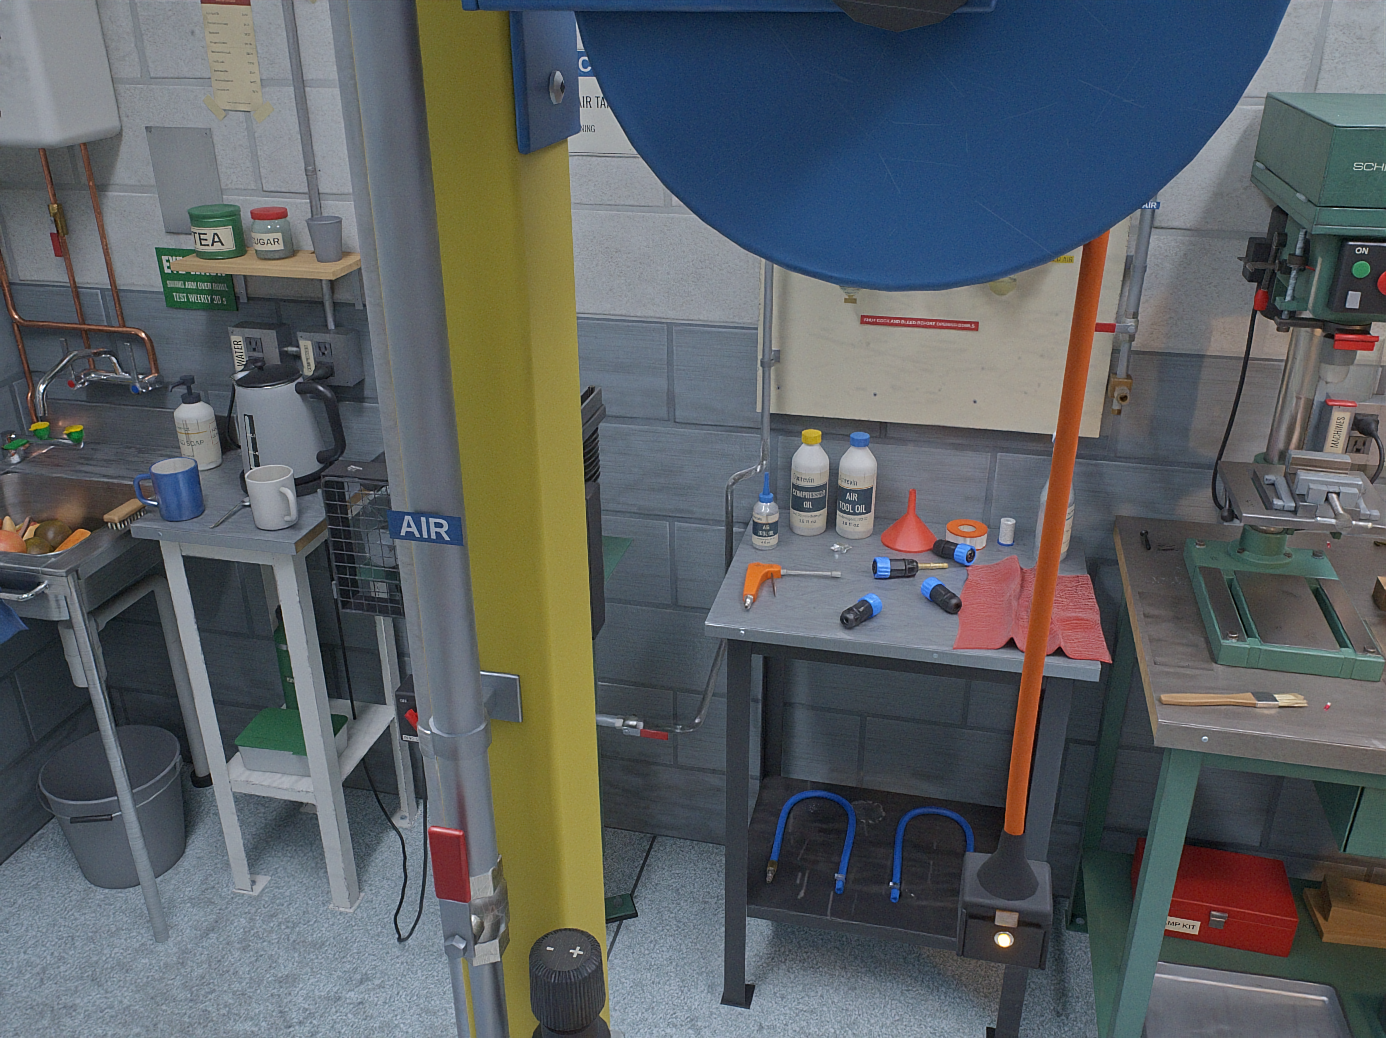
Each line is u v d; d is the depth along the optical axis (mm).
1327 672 1617
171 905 2481
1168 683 1607
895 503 2202
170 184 2263
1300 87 1769
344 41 434
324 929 2418
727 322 2129
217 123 2194
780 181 372
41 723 2671
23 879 2554
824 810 2368
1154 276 1929
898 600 1922
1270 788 2270
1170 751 1584
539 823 545
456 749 482
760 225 379
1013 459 2112
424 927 2422
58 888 2528
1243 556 1851
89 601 2159
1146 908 1692
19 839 2639
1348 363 1568
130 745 2641
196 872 2572
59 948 2374
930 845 2272
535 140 418
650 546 2361
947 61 346
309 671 2213
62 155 2296
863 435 2074
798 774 2513
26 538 2368
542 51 417
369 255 468
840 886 2149
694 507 2301
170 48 2152
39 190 2339
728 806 2043
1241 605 1747
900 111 355
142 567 2294
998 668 1776
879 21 312
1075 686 2274
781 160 369
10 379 2493
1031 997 2252
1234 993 2028
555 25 427
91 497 2380
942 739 2393
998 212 361
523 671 510
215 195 2251
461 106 412
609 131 2030
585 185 2082
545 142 428
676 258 2100
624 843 2651
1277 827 2301
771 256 380
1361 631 1658
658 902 2484
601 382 2235
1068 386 437
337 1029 2190
